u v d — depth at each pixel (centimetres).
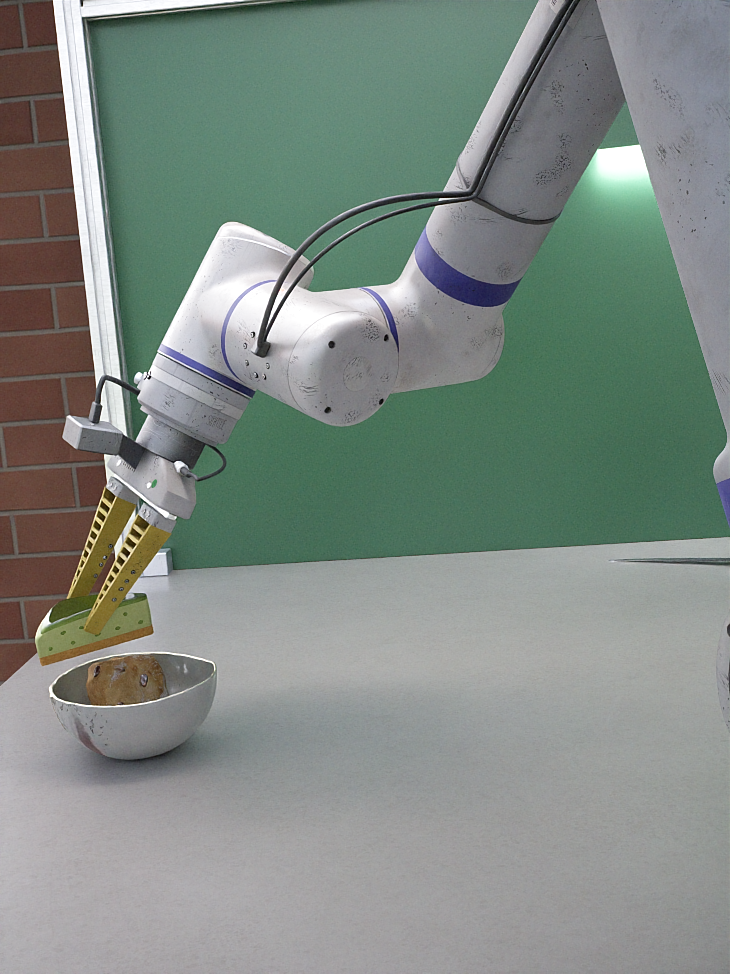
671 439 204.8
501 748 126.7
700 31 74.2
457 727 133.2
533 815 111.3
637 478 206.2
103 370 206.4
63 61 199.4
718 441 204.2
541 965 88.1
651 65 76.6
